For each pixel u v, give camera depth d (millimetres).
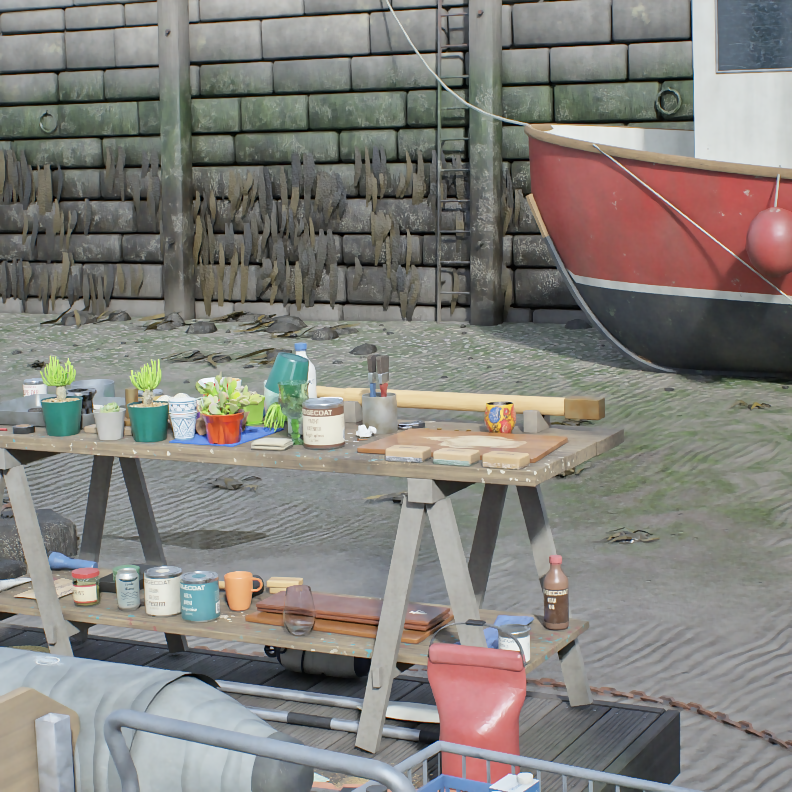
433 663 4323
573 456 4532
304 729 4900
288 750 2167
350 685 5268
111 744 2355
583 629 4867
